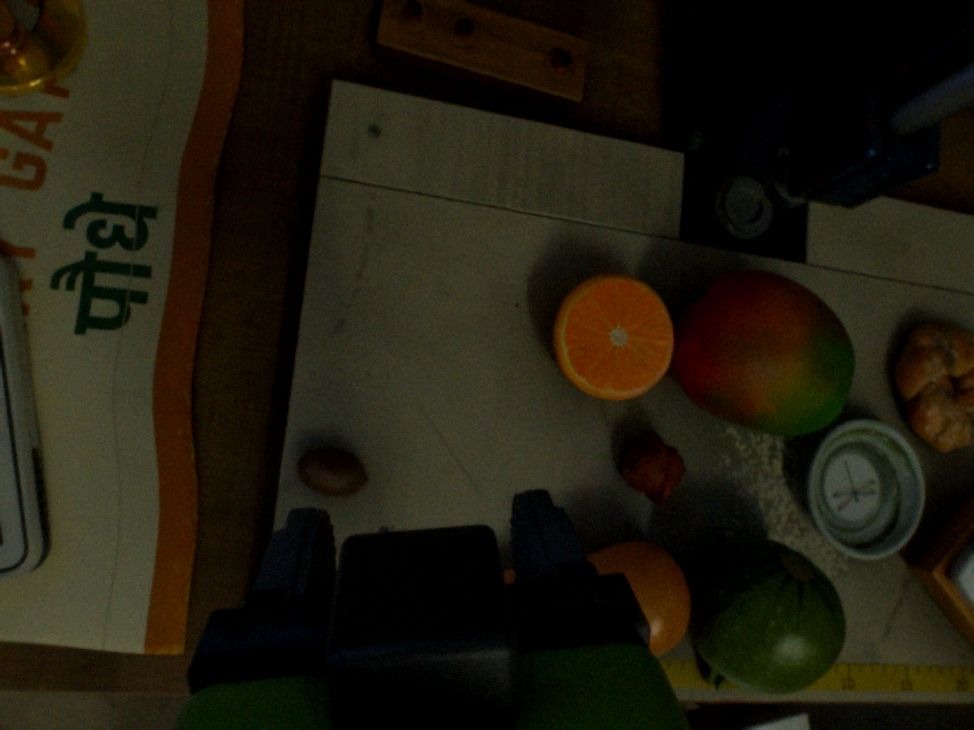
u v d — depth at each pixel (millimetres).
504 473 425
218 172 437
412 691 109
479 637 108
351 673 106
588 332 404
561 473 434
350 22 467
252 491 424
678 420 456
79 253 412
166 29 436
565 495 433
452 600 116
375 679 107
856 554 451
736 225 481
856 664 470
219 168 437
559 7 505
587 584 153
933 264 519
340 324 410
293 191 447
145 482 409
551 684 125
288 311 439
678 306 464
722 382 394
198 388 422
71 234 412
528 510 196
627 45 515
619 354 407
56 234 410
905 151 346
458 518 416
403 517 408
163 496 410
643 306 411
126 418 409
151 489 409
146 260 421
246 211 439
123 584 400
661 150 473
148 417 411
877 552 456
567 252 449
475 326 430
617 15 516
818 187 385
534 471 430
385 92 430
